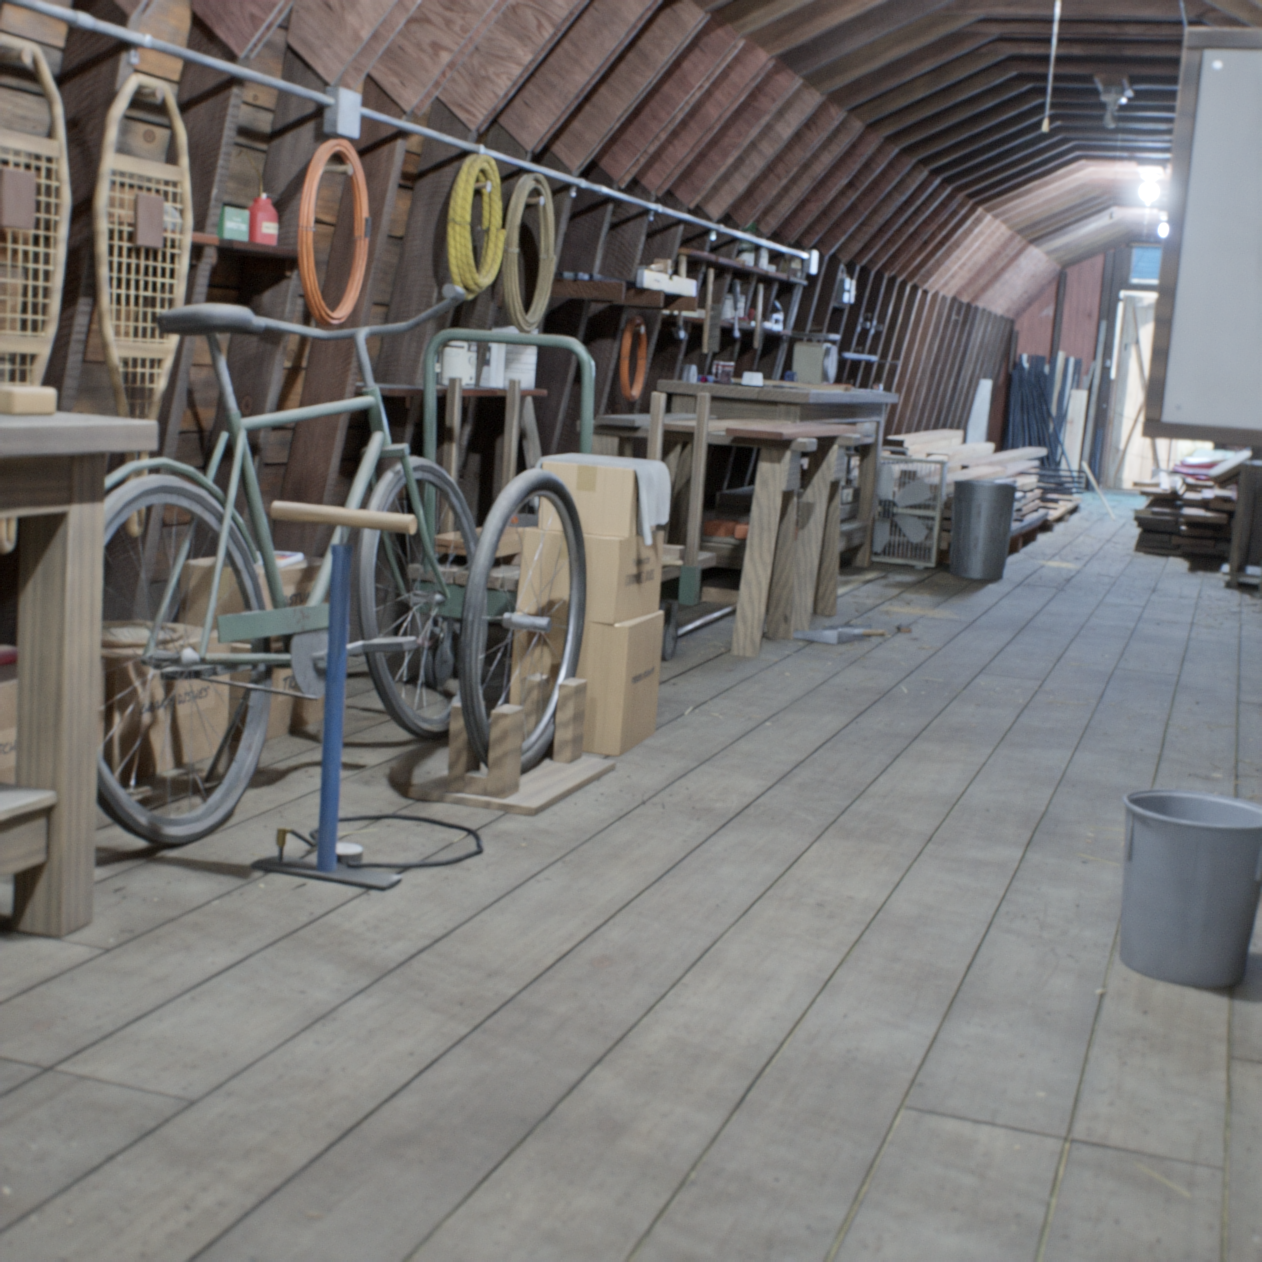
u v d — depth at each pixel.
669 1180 2.082
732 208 7.673
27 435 2.449
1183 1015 2.758
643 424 6.059
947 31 6.932
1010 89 8.438
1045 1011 2.733
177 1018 2.460
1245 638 7.164
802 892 3.263
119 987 2.557
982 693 5.476
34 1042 2.343
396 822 3.535
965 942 3.042
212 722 3.949
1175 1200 2.122
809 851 3.544
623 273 6.604
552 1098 2.287
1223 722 5.276
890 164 9.082
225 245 3.985
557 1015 2.574
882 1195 2.084
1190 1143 2.288
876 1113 2.313
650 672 4.433
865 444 8.709
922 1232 2.001
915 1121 2.297
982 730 4.896
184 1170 2.020
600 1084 2.342
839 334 10.080
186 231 3.676
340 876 3.115
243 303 4.383
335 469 4.836
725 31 5.962
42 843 2.702
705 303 7.770
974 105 8.498
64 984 2.553
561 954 2.834
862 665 5.835
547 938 2.906
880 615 7.078
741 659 5.784
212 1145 2.087
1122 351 16.677
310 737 4.226
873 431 8.531
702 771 4.166
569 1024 2.543
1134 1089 2.452
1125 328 16.649
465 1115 2.218
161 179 3.961
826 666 5.770
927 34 6.952
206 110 3.902
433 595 4.270
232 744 4.098
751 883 3.297
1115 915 3.259
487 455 5.979
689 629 6.224
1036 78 8.380
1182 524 10.522
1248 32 2.634
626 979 2.743
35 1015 2.433
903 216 9.879
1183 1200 2.124
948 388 14.349
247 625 3.418
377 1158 2.085
